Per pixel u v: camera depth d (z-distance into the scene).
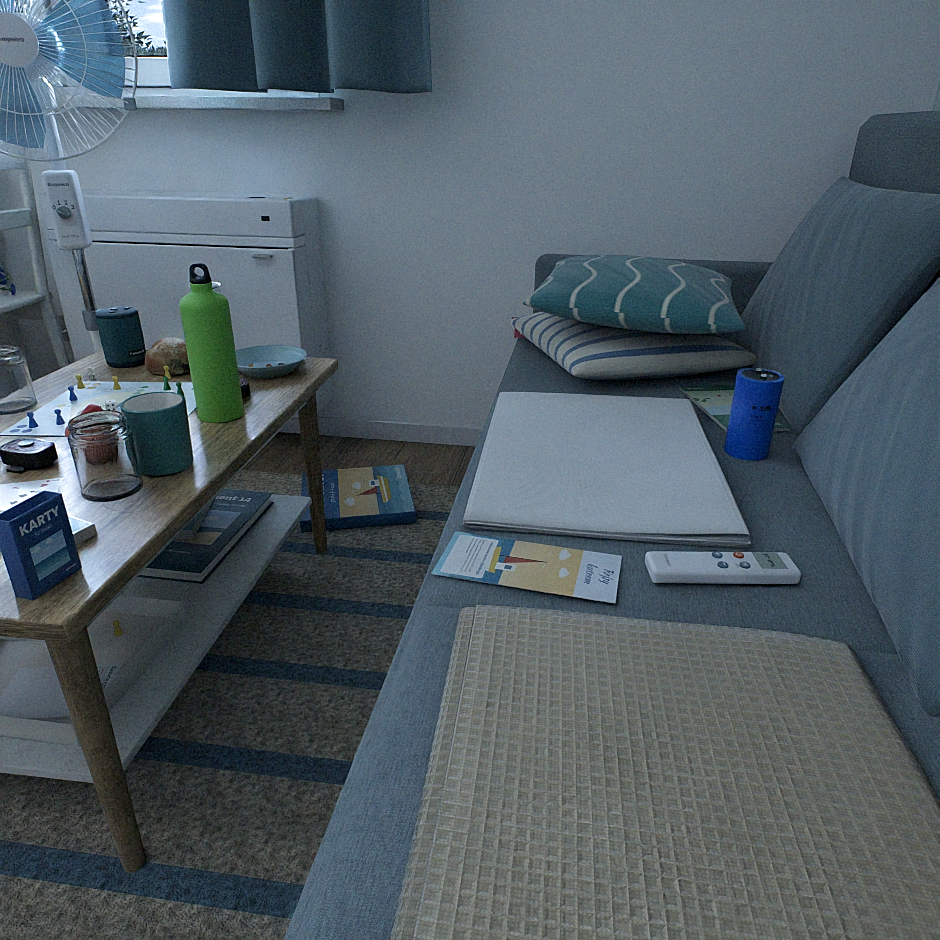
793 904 0.452
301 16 1.622
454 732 0.579
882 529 0.757
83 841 0.958
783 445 1.168
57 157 1.547
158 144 1.952
